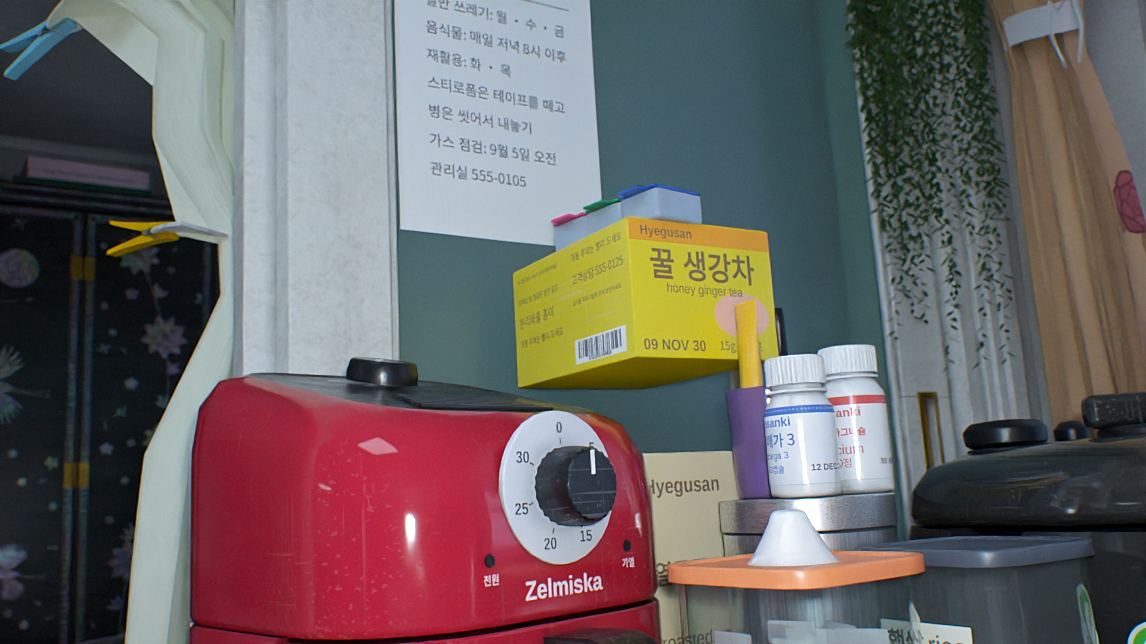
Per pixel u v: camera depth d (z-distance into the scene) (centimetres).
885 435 63.6
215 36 90.1
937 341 117.1
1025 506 63.2
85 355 285.4
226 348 86.4
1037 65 115.9
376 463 47.6
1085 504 59.5
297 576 47.9
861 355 64.3
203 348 86.0
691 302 69.9
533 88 92.5
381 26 83.1
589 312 72.3
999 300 118.7
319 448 48.7
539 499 50.5
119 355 290.4
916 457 111.3
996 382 116.3
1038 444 70.4
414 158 84.2
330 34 80.4
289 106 77.4
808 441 60.1
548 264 78.1
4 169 341.8
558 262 76.7
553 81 93.9
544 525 50.9
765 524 60.6
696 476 69.3
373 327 78.0
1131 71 115.4
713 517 69.5
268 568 49.8
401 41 85.5
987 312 117.8
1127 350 104.1
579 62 95.9
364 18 82.4
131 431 288.6
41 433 275.7
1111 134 108.9
